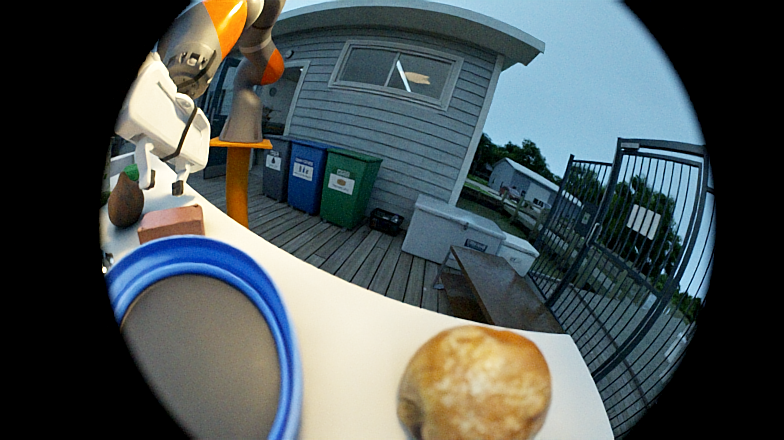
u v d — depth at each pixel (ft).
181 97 0.203
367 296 0.522
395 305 0.524
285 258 0.527
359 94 7.026
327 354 0.310
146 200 0.263
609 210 57.728
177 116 0.233
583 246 4.549
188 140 0.345
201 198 0.559
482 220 7.064
